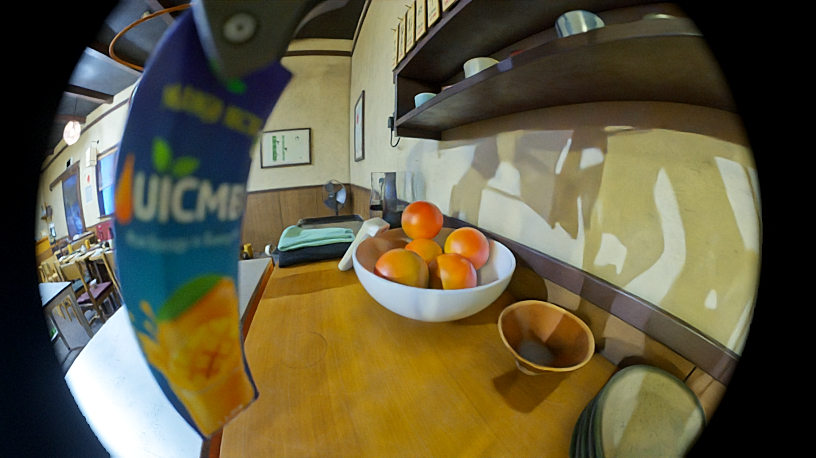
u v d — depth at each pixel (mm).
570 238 224
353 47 1703
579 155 193
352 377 185
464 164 435
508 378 172
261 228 2147
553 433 94
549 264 250
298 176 2157
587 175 188
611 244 165
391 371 196
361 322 277
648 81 56
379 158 1091
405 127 462
